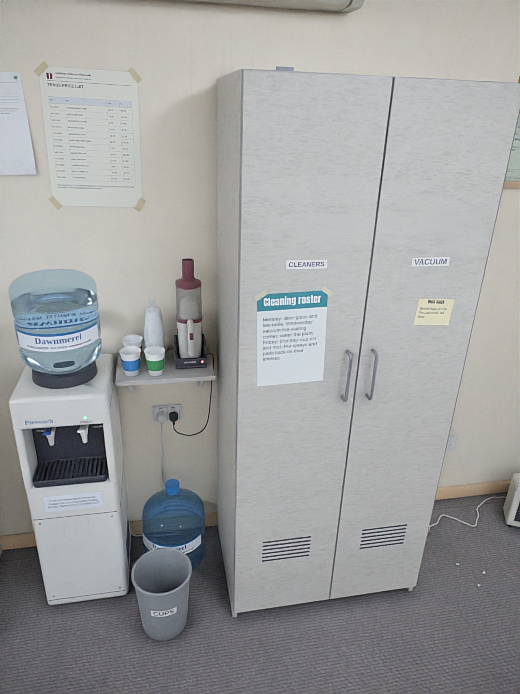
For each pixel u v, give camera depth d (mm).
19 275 1844
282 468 1747
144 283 1943
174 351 1956
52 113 1655
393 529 1971
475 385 2449
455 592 2174
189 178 1819
